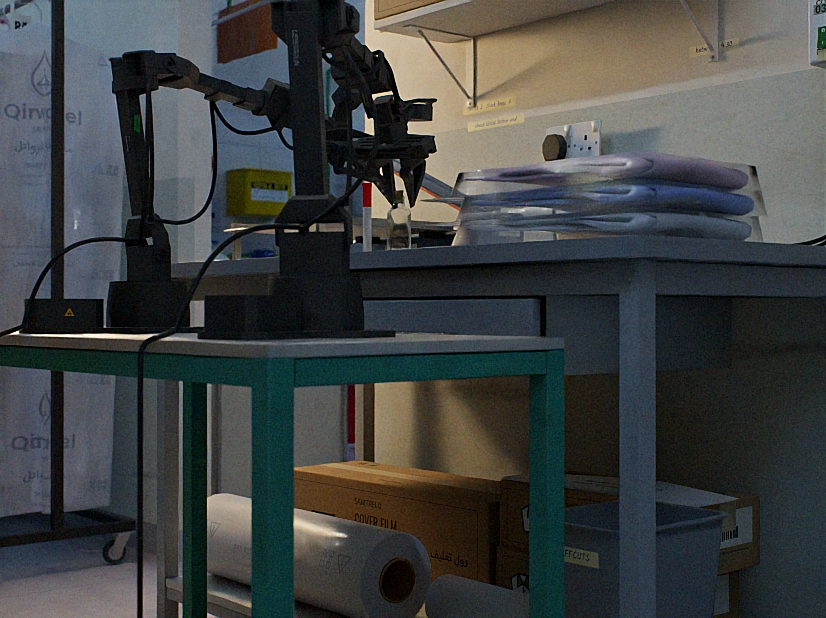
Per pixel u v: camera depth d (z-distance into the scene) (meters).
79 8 4.294
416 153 1.925
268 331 1.465
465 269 1.835
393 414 2.942
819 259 1.803
